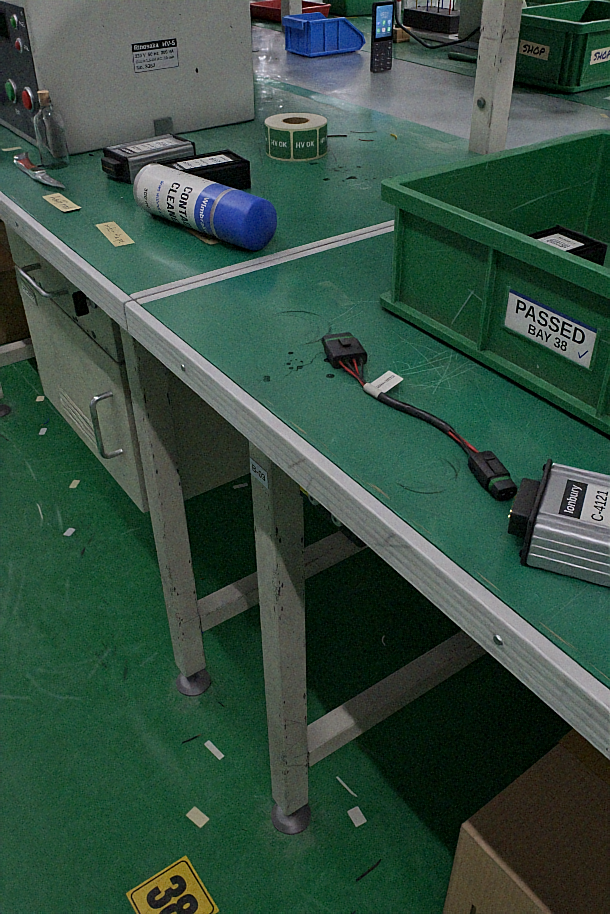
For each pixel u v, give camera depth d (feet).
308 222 3.115
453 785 4.036
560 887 2.671
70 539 5.543
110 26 3.684
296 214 3.187
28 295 4.299
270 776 4.089
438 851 3.763
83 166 3.739
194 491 4.074
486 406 2.060
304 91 4.910
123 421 3.679
